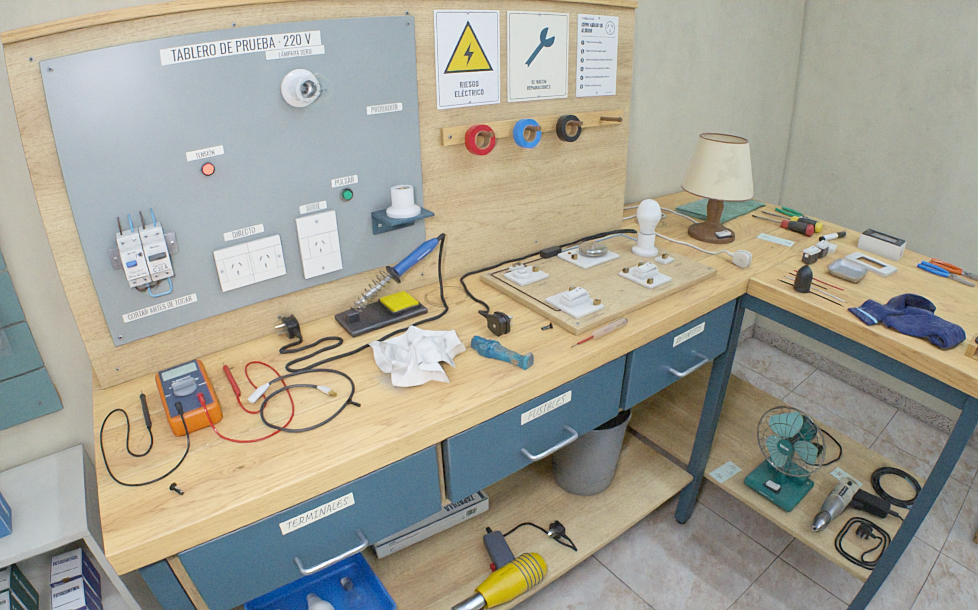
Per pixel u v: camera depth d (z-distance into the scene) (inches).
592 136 50.93
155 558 22.94
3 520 28.57
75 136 26.24
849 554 48.70
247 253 35.33
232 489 25.70
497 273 46.96
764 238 56.44
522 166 47.42
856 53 71.82
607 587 57.75
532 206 49.89
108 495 24.63
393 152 39.33
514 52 42.18
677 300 43.52
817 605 52.65
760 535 62.58
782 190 90.94
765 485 56.96
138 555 22.31
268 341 38.59
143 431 29.34
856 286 45.85
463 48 39.45
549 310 40.98
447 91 40.20
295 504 27.29
